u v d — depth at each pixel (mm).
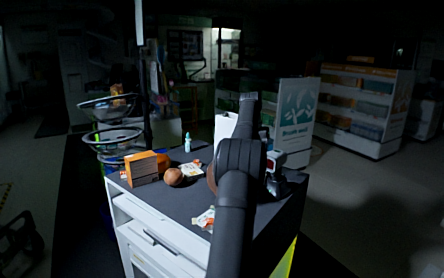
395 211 2334
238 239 364
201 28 4978
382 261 1730
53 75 5517
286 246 1022
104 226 2082
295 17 8670
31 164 3142
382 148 3399
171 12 6896
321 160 3520
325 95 4193
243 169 415
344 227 2133
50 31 5529
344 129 3869
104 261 1714
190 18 4737
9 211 2150
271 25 8790
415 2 4698
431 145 4197
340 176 3060
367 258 1771
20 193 2463
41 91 5843
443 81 5182
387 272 1625
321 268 1703
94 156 3474
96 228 2050
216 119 1031
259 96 790
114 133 1646
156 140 1820
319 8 6841
